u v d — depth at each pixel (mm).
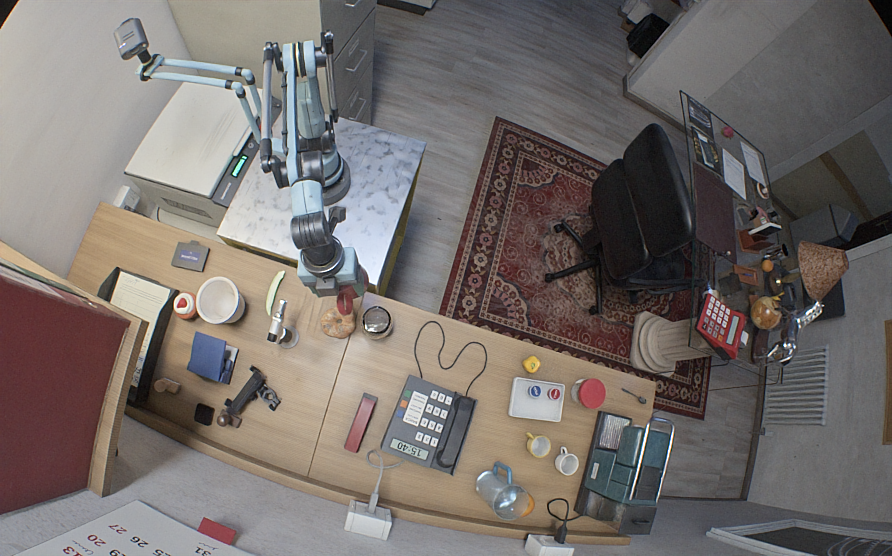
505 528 849
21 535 156
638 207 1223
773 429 2021
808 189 2509
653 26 2515
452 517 849
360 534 652
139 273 842
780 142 2256
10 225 501
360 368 921
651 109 2664
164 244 876
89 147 728
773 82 1796
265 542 483
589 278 2150
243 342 873
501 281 2026
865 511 951
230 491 618
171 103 931
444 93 2264
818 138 1947
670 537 1011
